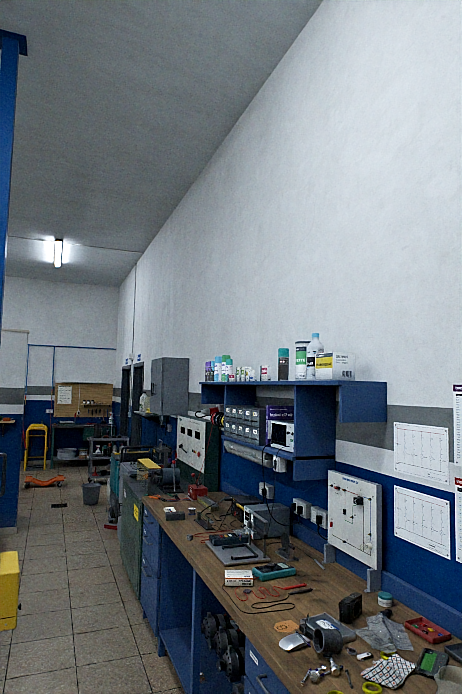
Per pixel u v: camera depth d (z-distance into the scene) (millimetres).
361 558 2088
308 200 2823
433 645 1578
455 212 1769
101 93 3714
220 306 4224
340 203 2499
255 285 3507
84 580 4175
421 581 1834
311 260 2754
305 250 2826
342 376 2097
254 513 2454
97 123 4142
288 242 3040
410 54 2047
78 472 9290
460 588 1662
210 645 2705
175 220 6034
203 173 4949
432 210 1879
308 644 1520
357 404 2013
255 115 3679
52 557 4710
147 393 7182
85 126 4194
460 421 1696
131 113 3977
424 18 1977
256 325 3452
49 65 3401
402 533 1941
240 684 2362
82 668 2881
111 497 6059
